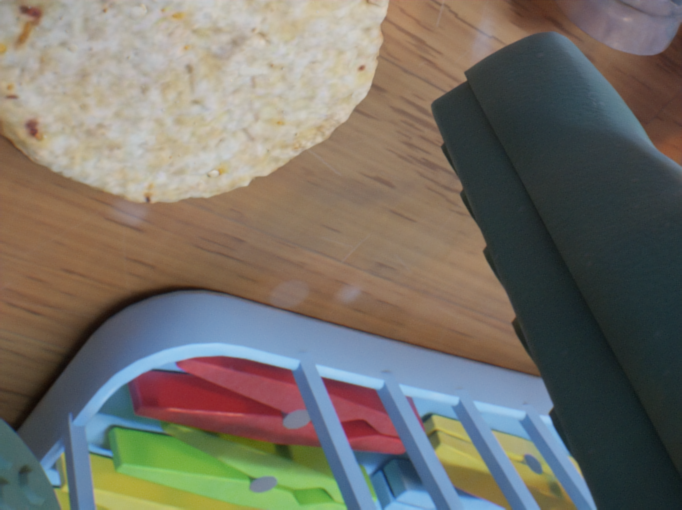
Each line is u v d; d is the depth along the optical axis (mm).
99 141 189
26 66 175
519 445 303
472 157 73
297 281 244
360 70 201
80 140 187
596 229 56
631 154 63
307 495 274
